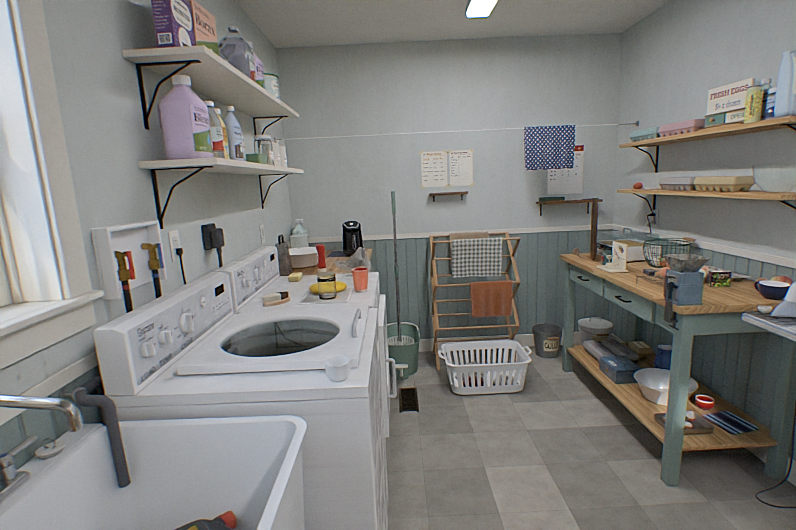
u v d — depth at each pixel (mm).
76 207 1076
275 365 1172
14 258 1016
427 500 1918
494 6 2578
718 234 2296
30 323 902
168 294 1364
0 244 999
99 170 1193
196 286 1476
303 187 3362
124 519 1050
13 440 884
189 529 934
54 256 1019
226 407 1078
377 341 1601
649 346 2844
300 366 1173
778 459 1900
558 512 1809
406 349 3106
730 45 2142
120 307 1259
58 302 1019
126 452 1043
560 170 3345
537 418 2530
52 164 1004
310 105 3246
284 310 1666
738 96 1971
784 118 1629
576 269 2795
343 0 2398
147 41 1458
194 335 1399
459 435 2400
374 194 3375
